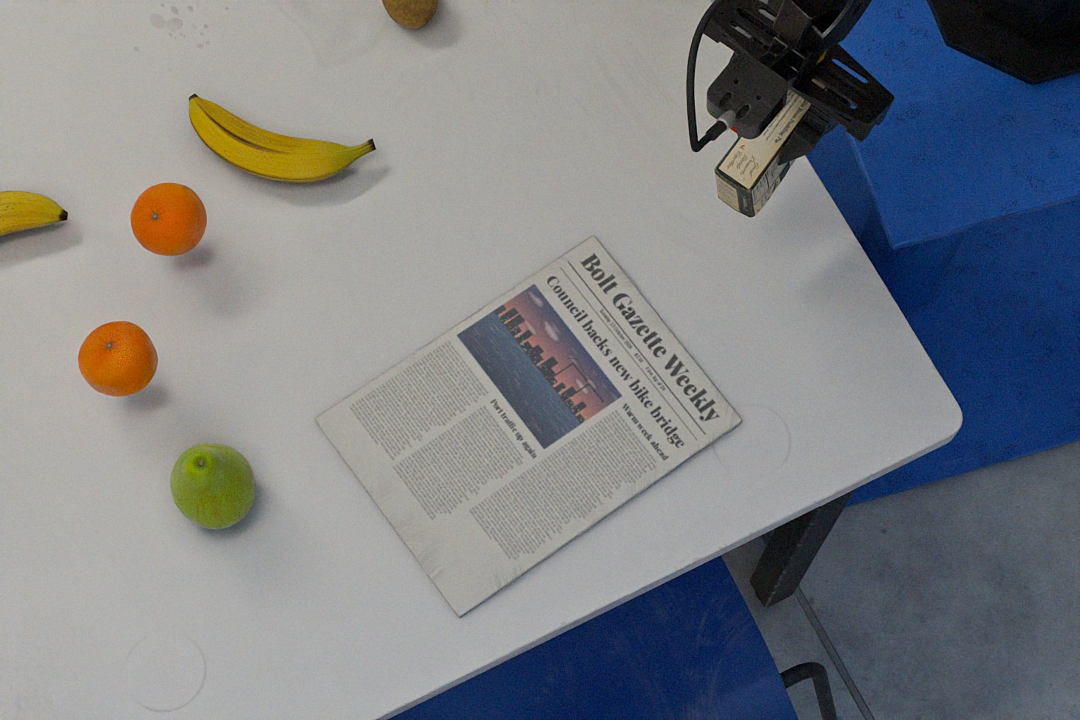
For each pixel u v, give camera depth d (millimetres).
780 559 2204
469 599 1656
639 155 1800
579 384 1720
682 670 1945
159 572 1668
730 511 1689
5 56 1829
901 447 1709
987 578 2423
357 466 1694
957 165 1801
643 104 1817
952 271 2543
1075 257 2551
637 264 1764
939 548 2435
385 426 1706
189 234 1696
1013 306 2528
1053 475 2467
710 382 1721
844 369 1733
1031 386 2492
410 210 1780
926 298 2509
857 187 2581
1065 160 1804
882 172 1799
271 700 1632
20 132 1803
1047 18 1802
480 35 1840
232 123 1772
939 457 2460
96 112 1810
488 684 1939
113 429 1709
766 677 1933
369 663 1643
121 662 1642
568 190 1788
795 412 1719
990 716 2366
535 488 1688
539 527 1677
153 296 1751
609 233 1774
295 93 1818
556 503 1684
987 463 2457
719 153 1801
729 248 1770
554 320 1739
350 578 1667
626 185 1790
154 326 1741
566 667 1947
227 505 1631
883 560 2429
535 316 1741
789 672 1989
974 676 2382
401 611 1658
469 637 1651
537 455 1698
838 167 2591
